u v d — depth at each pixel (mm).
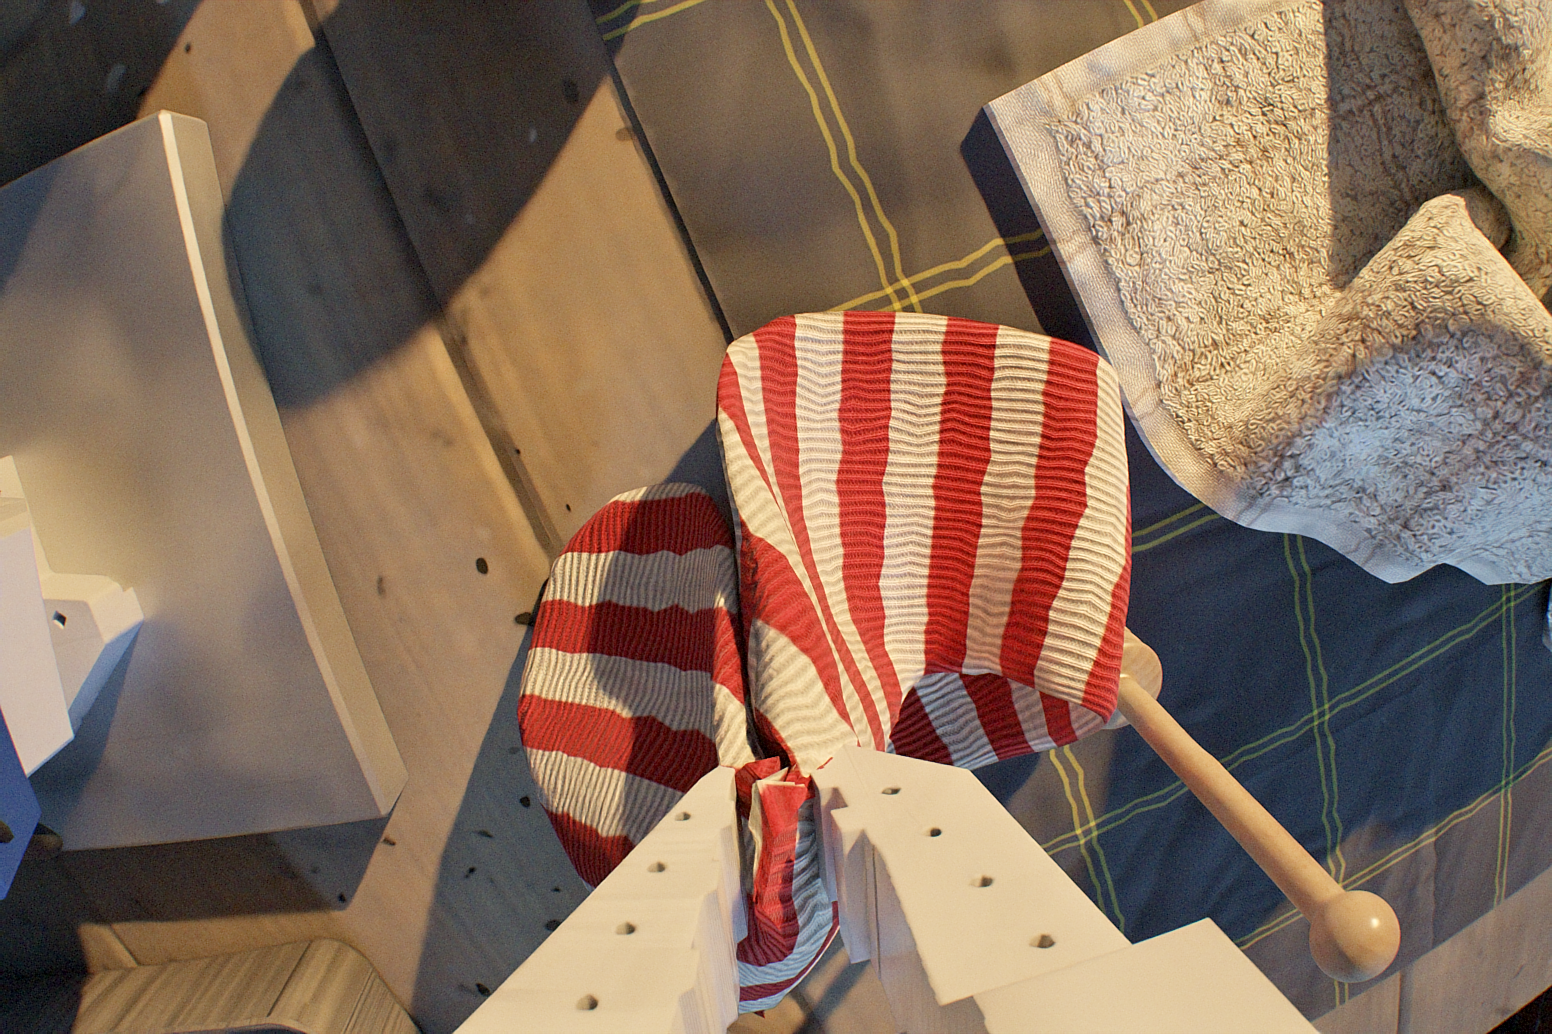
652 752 139
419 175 163
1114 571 157
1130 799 206
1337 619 198
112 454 154
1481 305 135
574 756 151
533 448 178
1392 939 86
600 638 166
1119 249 169
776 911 90
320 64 157
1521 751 217
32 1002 187
